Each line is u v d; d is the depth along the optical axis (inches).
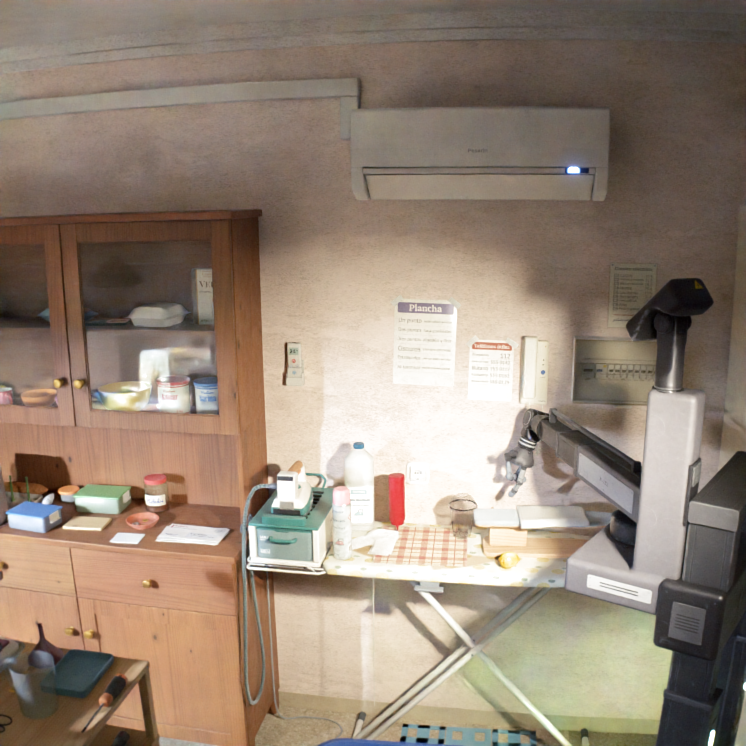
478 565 98.52
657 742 70.97
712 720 67.98
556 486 109.29
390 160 95.91
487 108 92.76
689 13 91.40
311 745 115.09
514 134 92.68
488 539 104.73
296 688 123.81
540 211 101.62
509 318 105.34
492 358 106.86
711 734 68.64
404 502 107.37
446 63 99.44
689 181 97.58
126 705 110.73
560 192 96.63
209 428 103.64
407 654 119.02
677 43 94.06
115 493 115.41
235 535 107.65
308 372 111.68
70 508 116.32
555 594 112.85
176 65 105.20
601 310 103.06
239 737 108.07
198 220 97.73
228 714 107.46
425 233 104.73
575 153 92.00
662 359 66.03
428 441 110.96
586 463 84.89
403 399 110.23
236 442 104.28
